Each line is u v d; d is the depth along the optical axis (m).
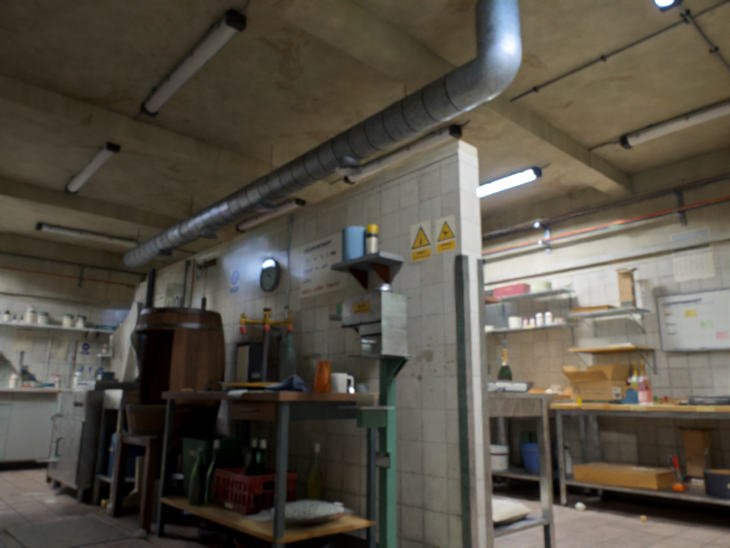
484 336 2.637
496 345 5.727
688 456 4.023
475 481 2.423
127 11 2.875
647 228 4.750
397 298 2.341
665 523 3.700
